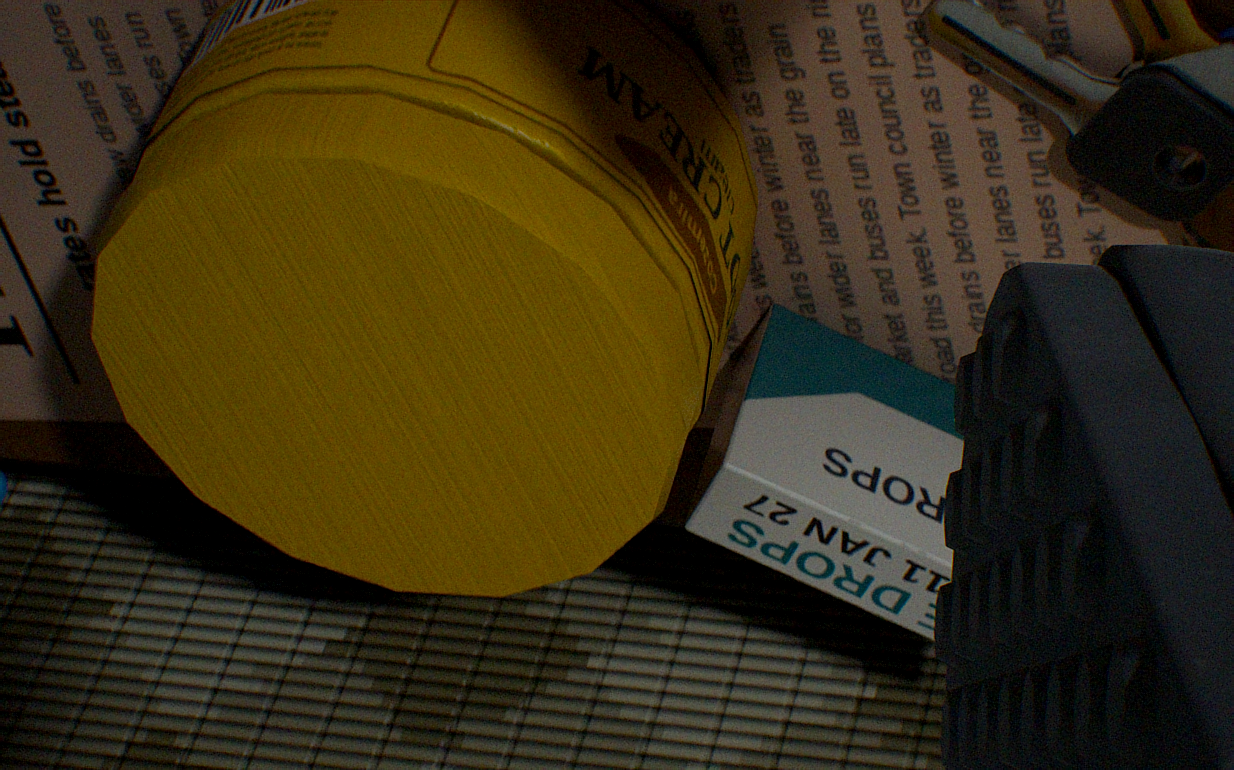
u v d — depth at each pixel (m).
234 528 0.623
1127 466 0.084
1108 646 0.081
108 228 0.460
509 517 0.479
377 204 0.439
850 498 0.489
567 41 0.456
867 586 0.496
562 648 0.589
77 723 0.593
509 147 0.440
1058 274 0.101
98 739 0.589
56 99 0.518
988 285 0.495
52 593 0.617
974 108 0.470
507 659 0.589
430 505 0.482
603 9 0.463
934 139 0.476
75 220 0.537
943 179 0.481
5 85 0.519
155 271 0.461
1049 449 0.090
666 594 0.595
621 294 0.442
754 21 0.469
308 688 0.591
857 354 0.508
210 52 0.471
